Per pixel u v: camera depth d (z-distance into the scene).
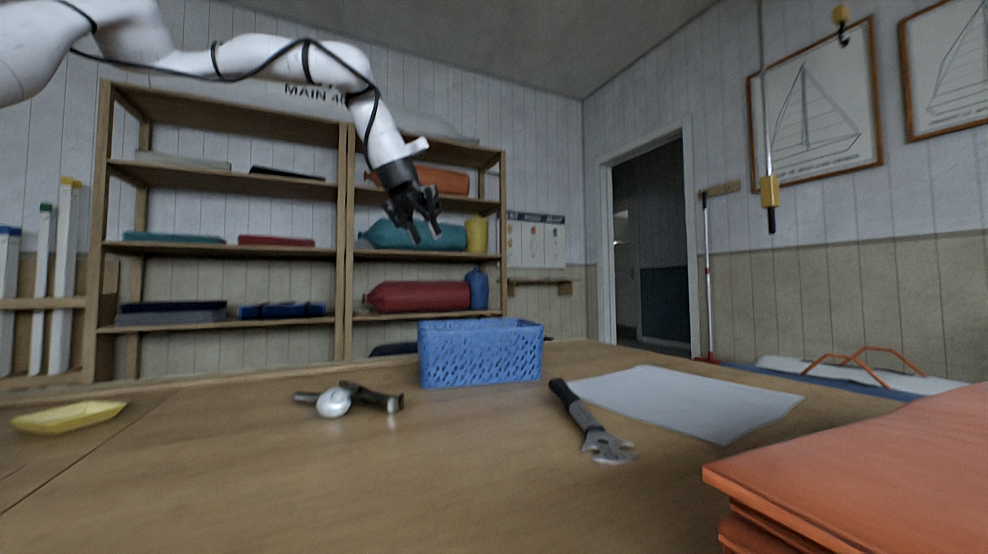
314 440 0.470
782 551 0.169
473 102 3.406
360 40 2.977
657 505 0.325
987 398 0.293
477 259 3.187
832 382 1.503
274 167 2.650
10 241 1.998
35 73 0.428
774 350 2.237
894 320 1.766
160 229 2.343
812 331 2.064
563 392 0.579
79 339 2.133
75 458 0.426
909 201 1.728
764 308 2.293
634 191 5.183
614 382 0.731
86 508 0.328
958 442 0.211
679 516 0.309
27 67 0.419
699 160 2.717
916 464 0.188
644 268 4.993
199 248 2.105
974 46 1.552
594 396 0.640
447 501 0.334
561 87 3.730
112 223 2.243
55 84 2.167
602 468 0.391
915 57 1.709
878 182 1.827
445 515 0.313
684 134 2.824
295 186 2.377
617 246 5.469
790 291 2.166
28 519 0.313
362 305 2.863
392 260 2.987
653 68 3.123
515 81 3.612
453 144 2.772
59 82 2.175
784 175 2.193
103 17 0.482
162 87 2.078
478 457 0.419
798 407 0.577
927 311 1.670
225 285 2.478
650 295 4.891
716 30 2.615
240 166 2.557
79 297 1.996
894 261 1.770
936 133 1.641
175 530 0.297
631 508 0.321
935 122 1.649
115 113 2.279
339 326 2.327
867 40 1.864
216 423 0.532
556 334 3.670
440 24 2.816
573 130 3.926
